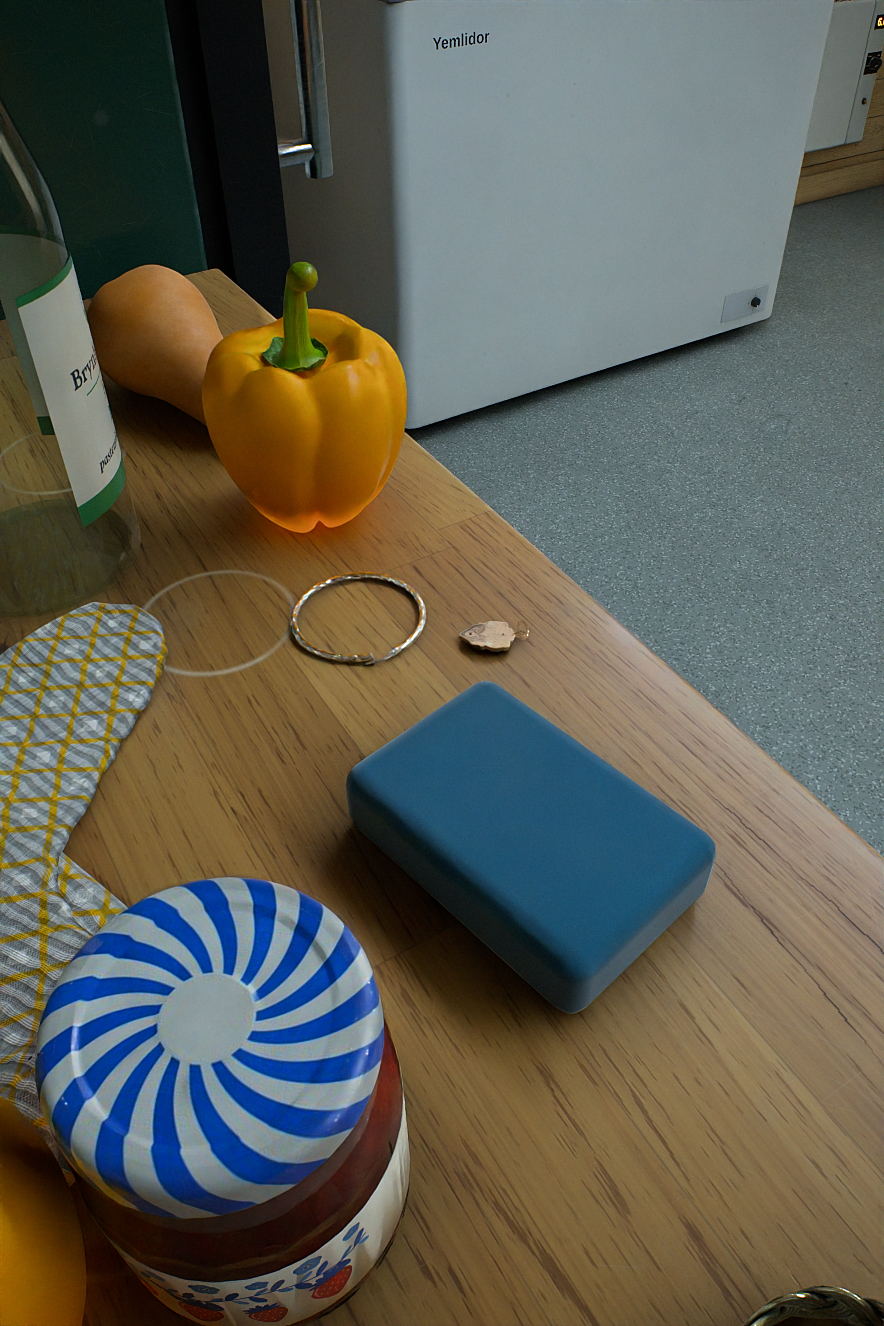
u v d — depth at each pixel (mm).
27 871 308
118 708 365
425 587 420
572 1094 263
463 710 328
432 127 1783
